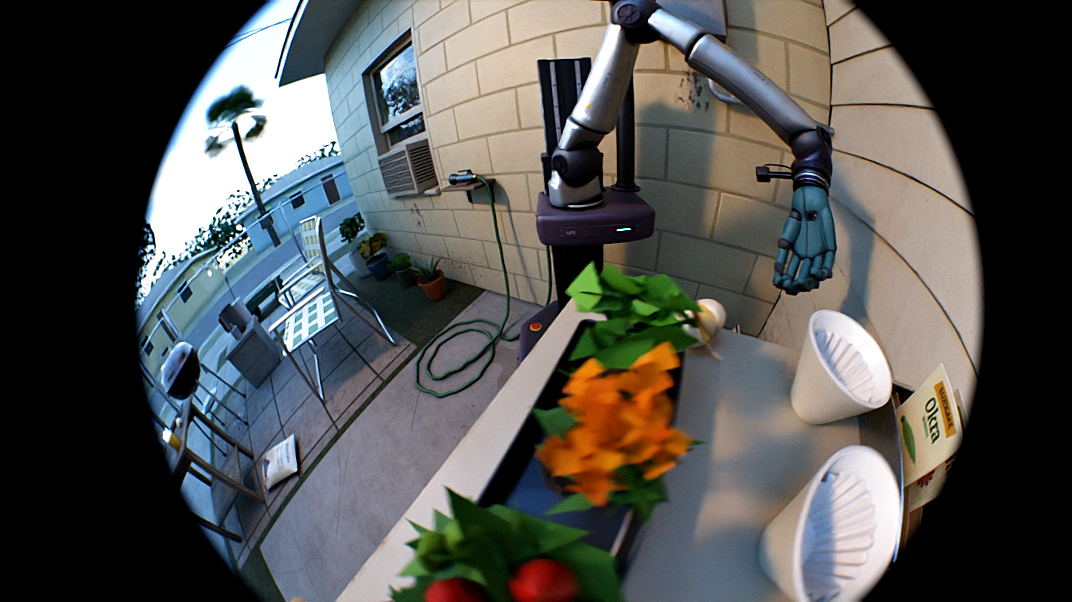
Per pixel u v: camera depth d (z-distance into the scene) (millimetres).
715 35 324
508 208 1202
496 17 550
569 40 564
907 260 140
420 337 1417
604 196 624
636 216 530
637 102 645
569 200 546
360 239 3278
